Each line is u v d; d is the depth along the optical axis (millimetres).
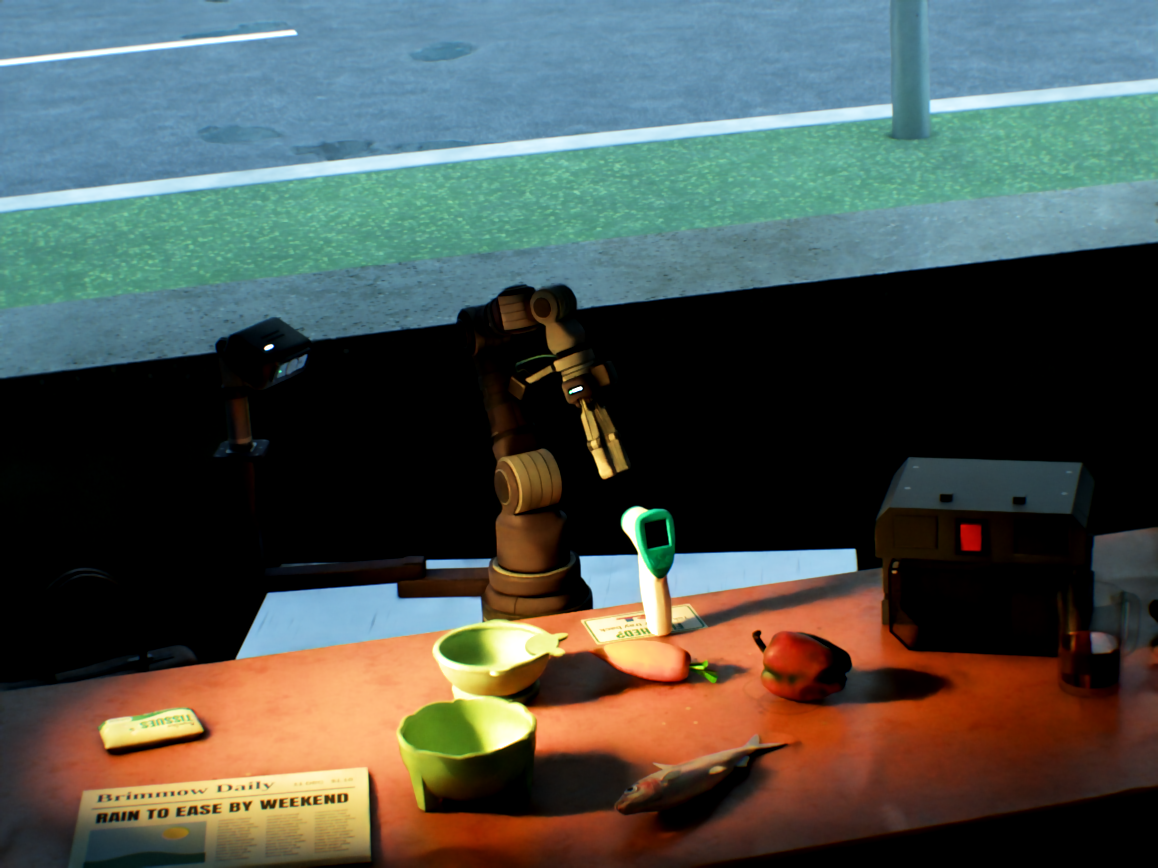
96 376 3479
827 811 2429
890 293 3721
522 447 2987
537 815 2455
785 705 2663
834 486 3885
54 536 3618
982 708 2627
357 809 2469
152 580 3673
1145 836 2811
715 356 3773
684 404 3785
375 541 3736
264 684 2788
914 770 2501
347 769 2557
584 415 2830
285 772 2575
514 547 2980
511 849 2391
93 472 3603
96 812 2490
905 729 2591
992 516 2734
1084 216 3967
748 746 2558
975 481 2823
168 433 3611
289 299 3749
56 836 2461
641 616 2914
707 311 3662
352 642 3201
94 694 2784
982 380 3889
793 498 3875
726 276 3736
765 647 2679
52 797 2544
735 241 3929
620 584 3337
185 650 3126
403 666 2815
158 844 2417
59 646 3670
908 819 2403
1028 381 3909
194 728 2654
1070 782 2454
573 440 3761
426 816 2465
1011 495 2774
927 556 2768
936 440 3902
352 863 2373
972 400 3896
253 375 2895
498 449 2987
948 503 2762
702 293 3656
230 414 2977
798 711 2647
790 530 3890
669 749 2579
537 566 2982
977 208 4051
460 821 2452
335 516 3709
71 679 3064
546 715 2673
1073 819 2419
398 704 2719
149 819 2470
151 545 3656
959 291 3834
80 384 3477
